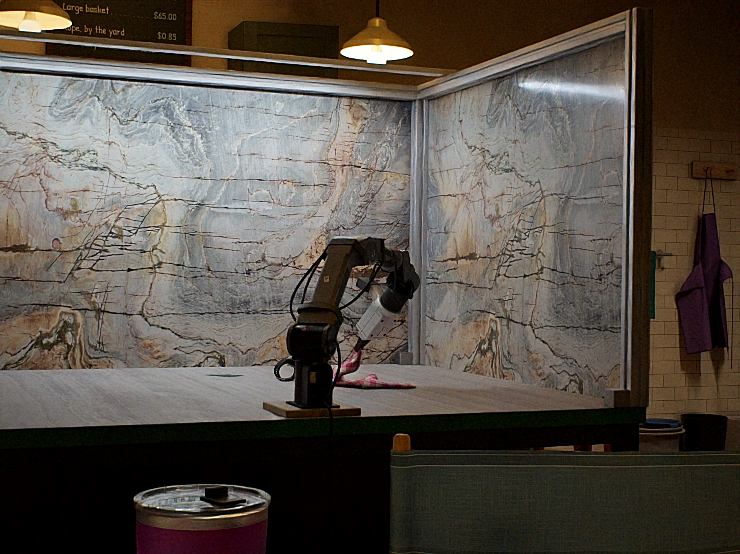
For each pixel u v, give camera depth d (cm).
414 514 155.1
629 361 233.7
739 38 670.0
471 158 310.0
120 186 306.2
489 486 156.5
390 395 248.6
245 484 335.6
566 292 263.9
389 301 263.5
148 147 309.0
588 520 158.7
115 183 305.7
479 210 305.1
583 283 257.3
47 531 315.0
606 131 249.7
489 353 298.6
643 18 234.9
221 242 316.7
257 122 320.5
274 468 338.9
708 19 661.8
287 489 340.4
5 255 295.1
